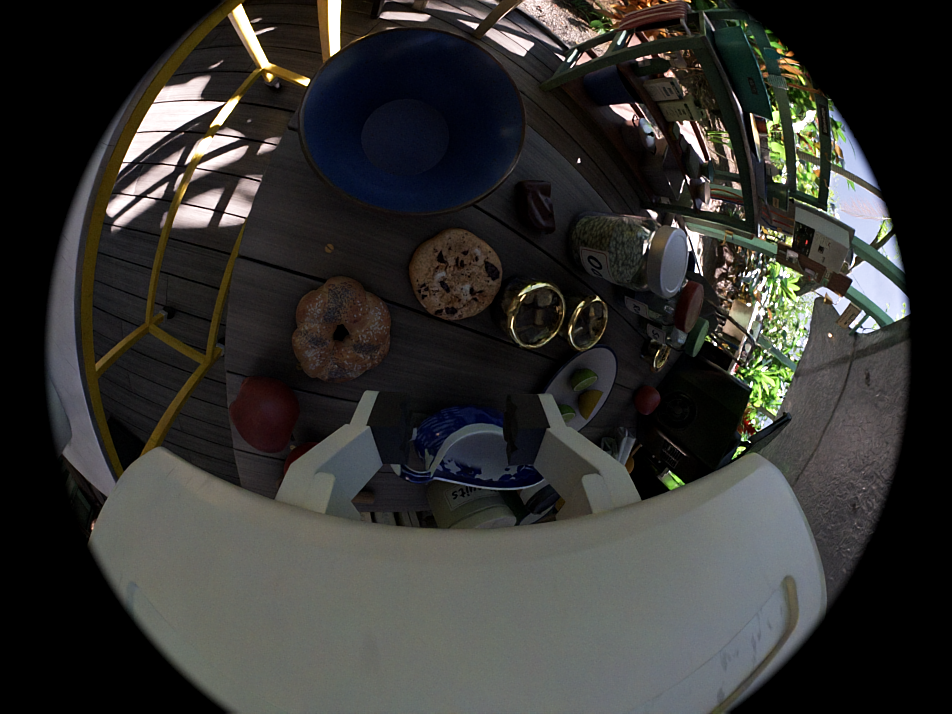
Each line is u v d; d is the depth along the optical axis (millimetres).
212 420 755
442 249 193
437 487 336
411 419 81
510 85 104
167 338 403
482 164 146
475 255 208
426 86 114
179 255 432
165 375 536
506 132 131
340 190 104
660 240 159
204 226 460
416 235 191
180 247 422
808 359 1130
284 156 111
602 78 546
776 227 659
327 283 161
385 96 112
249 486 212
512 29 478
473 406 267
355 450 58
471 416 249
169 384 560
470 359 274
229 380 161
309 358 171
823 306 868
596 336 294
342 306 167
